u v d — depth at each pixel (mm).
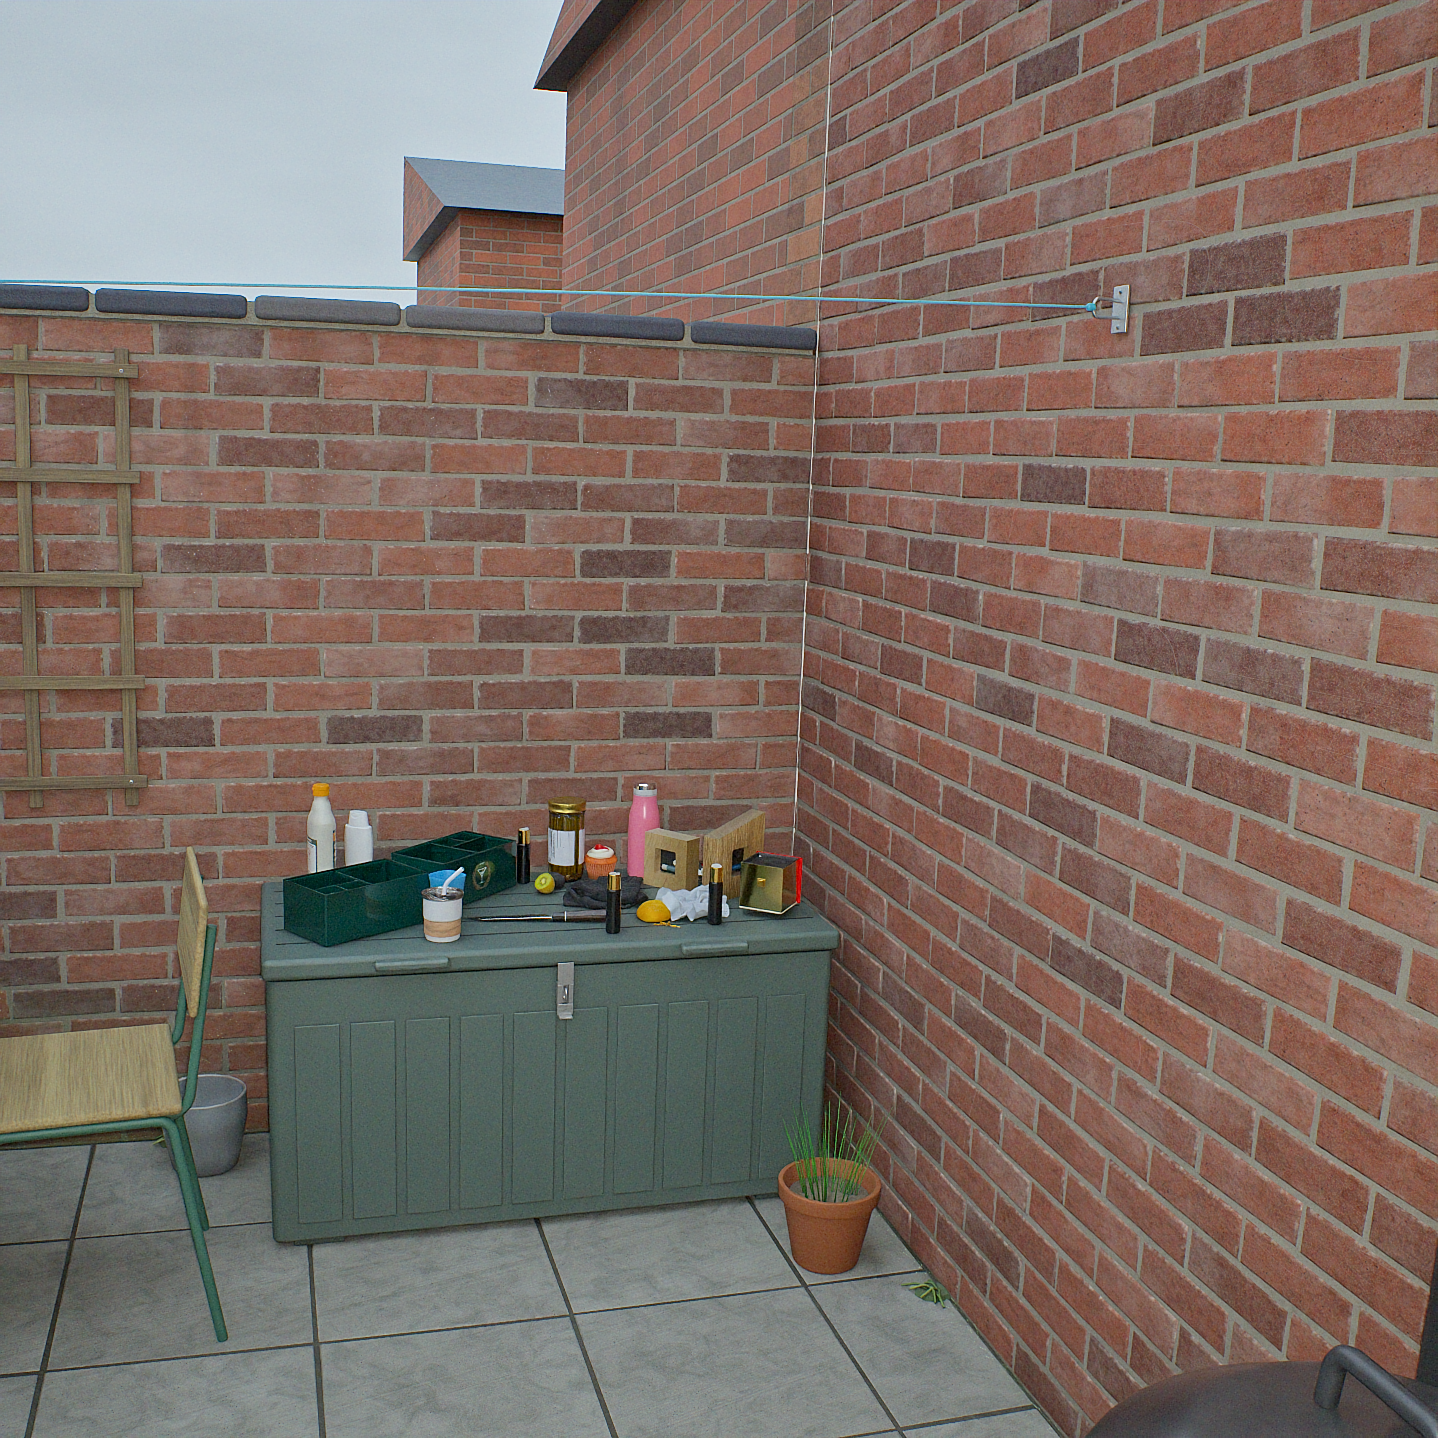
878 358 3120
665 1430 2418
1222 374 1991
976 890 2722
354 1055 2873
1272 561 1899
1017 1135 2578
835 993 3417
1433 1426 957
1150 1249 2183
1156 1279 2167
